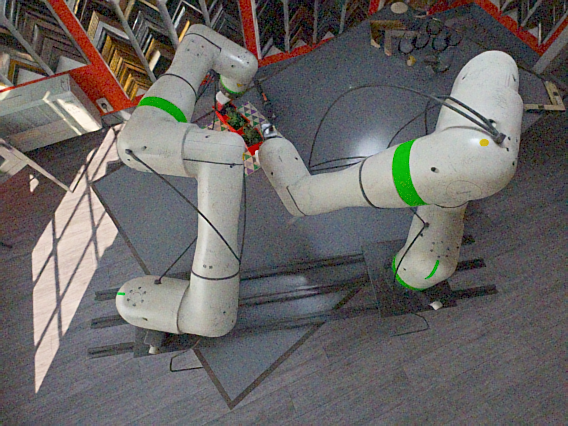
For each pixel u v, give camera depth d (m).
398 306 0.941
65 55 1.930
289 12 2.267
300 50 2.624
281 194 0.785
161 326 0.729
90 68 2.085
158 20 1.965
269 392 1.622
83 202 2.193
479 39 2.838
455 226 0.789
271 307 0.988
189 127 0.654
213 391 1.633
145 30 1.986
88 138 2.463
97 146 2.422
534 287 1.816
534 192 2.101
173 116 0.701
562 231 1.967
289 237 1.096
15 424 1.597
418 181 0.490
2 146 1.698
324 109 1.366
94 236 2.069
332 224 1.112
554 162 2.196
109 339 1.770
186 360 1.705
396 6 1.657
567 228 1.975
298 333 0.950
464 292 0.959
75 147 2.426
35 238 2.078
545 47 2.495
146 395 1.636
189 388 1.643
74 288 1.912
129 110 2.466
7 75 1.917
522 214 2.031
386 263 0.985
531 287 1.817
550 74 2.598
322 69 1.484
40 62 1.927
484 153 0.418
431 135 0.493
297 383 1.636
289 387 1.629
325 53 1.536
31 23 1.730
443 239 0.769
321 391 1.615
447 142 0.453
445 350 1.682
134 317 0.729
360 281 0.991
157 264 1.067
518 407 1.553
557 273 1.849
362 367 1.659
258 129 1.322
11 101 1.945
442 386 1.606
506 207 2.058
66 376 1.691
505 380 1.608
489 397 1.577
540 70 2.577
